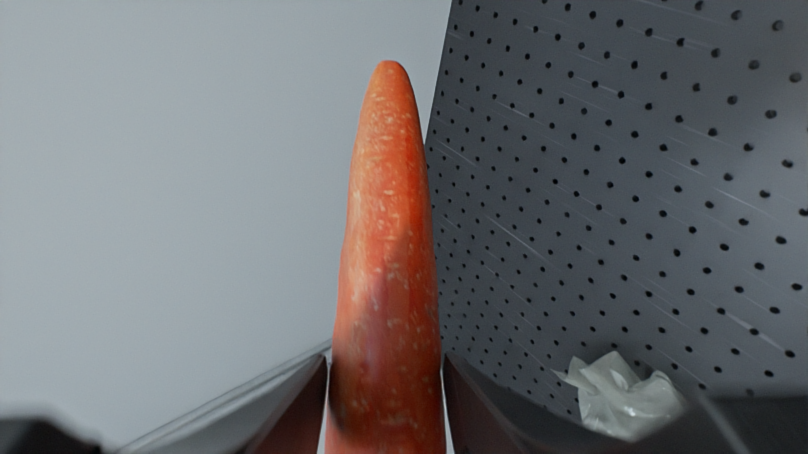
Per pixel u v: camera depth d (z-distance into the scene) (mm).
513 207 492
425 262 141
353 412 125
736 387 366
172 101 344
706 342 374
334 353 136
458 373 114
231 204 431
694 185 345
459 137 523
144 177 361
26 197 315
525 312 525
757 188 315
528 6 407
